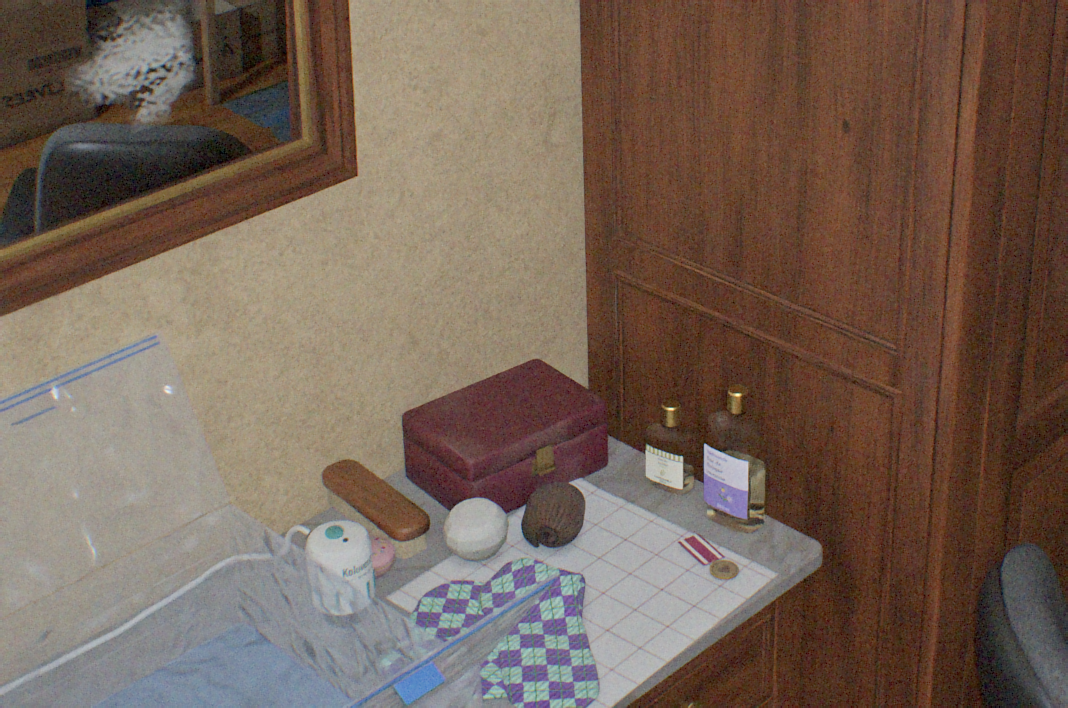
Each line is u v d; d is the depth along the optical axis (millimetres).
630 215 2267
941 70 1873
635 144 2219
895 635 2193
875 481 2131
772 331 2165
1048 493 2270
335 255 2064
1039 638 1801
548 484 2095
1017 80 1905
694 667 1977
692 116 2137
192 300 1934
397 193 2106
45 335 1812
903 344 2028
